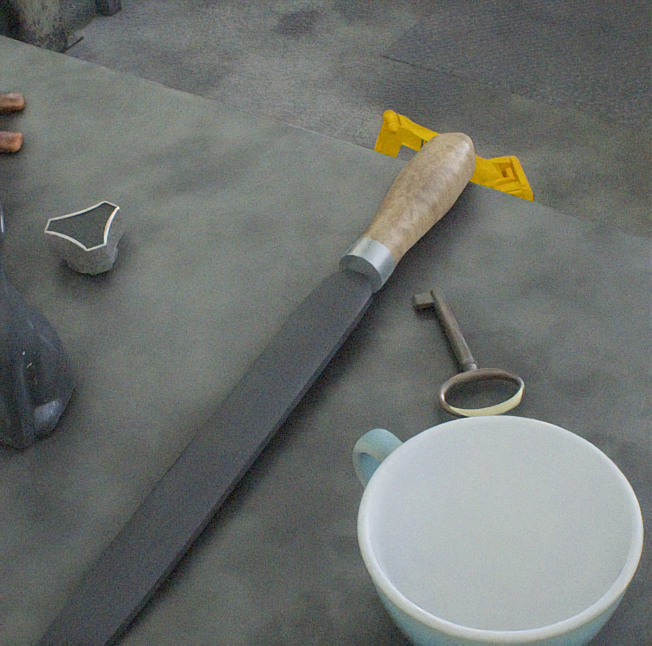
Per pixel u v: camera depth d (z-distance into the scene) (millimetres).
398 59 2391
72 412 515
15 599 448
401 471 423
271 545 459
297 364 510
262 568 452
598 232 577
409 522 433
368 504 406
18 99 683
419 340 532
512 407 494
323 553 455
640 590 434
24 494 484
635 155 2124
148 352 538
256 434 486
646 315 534
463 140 593
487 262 566
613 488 409
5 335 472
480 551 443
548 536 439
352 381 517
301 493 476
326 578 447
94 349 541
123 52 2485
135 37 2525
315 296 537
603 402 500
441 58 2371
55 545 465
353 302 533
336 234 588
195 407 512
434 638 377
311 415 505
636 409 496
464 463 437
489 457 436
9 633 437
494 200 599
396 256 553
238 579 449
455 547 443
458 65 2352
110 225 573
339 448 491
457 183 582
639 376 509
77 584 451
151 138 656
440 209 574
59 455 498
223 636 431
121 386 524
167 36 2518
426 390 511
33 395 496
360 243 548
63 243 571
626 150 2136
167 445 498
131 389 522
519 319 538
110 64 2454
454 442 431
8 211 618
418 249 576
